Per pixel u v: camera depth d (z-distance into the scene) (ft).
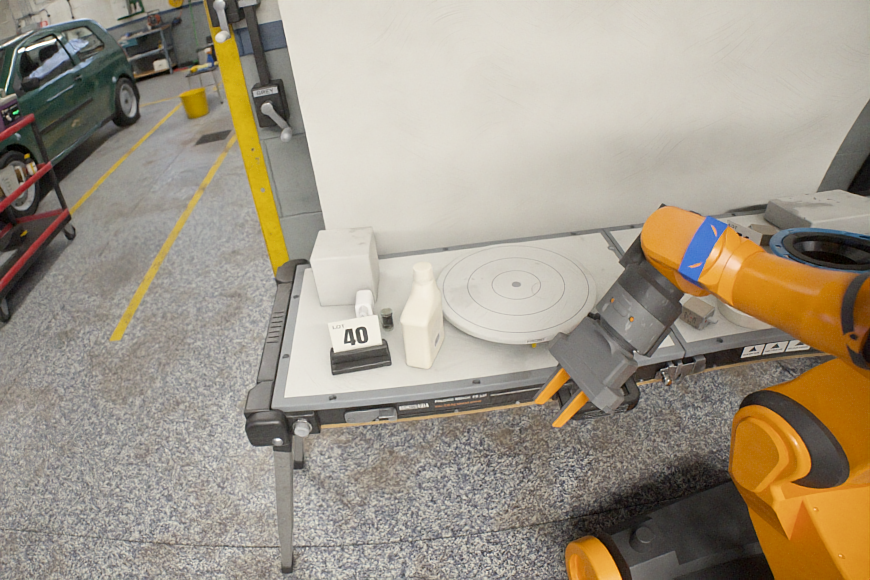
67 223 10.462
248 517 4.564
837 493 2.151
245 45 3.847
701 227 1.504
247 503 4.704
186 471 5.132
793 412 2.038
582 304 2.820
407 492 4.539
